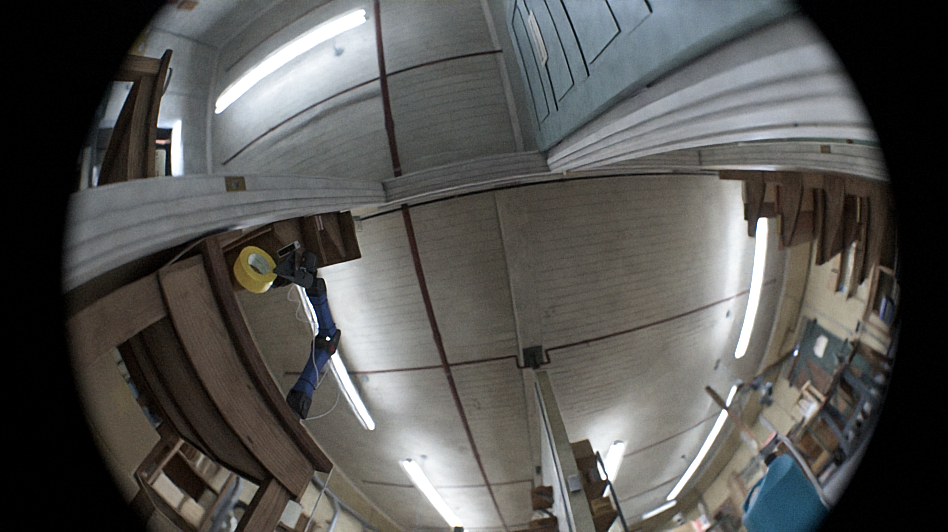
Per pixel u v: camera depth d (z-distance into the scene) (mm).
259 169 2391
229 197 384
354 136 2352
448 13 1881
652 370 3259
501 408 3404
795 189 683
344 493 3955
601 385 3306
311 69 2025
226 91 1554
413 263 2785
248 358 423
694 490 4948
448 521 3994
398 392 3337
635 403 3461
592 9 369
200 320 320
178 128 1078
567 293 2881
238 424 344
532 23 756
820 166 353
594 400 3394
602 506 1552
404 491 4327
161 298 227
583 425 3566
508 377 3231
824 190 438
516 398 3345
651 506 5349
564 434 1492
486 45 2044
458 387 3286
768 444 644
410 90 2213
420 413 3458
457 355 3129
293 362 3260
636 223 2626
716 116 256
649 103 418
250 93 2010
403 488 4276
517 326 2784
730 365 3355
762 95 138
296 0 1516
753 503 420
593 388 3317
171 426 443
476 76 2173
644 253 2729
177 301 263
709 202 2497
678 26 188
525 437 3619
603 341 3079
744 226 2559
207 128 2016
